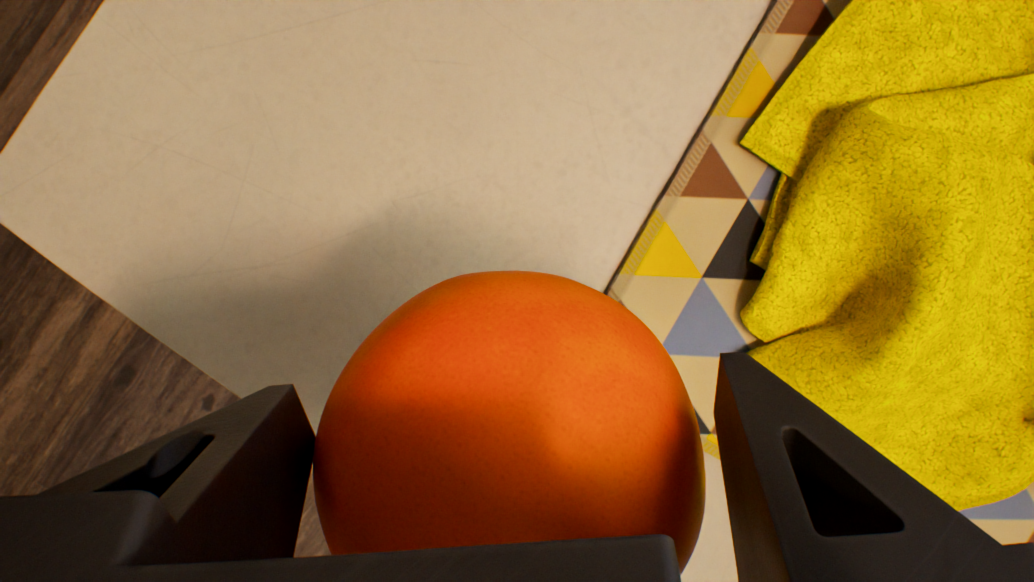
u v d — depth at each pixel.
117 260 0.238
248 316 0.241
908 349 0.207
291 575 0.075
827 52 0.226
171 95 0.233
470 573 0.074
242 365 0.243
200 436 0.113
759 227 0.239
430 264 0.241
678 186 0.237
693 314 0.241
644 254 0.239
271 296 0.241
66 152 0.234
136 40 0.231
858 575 0.096
